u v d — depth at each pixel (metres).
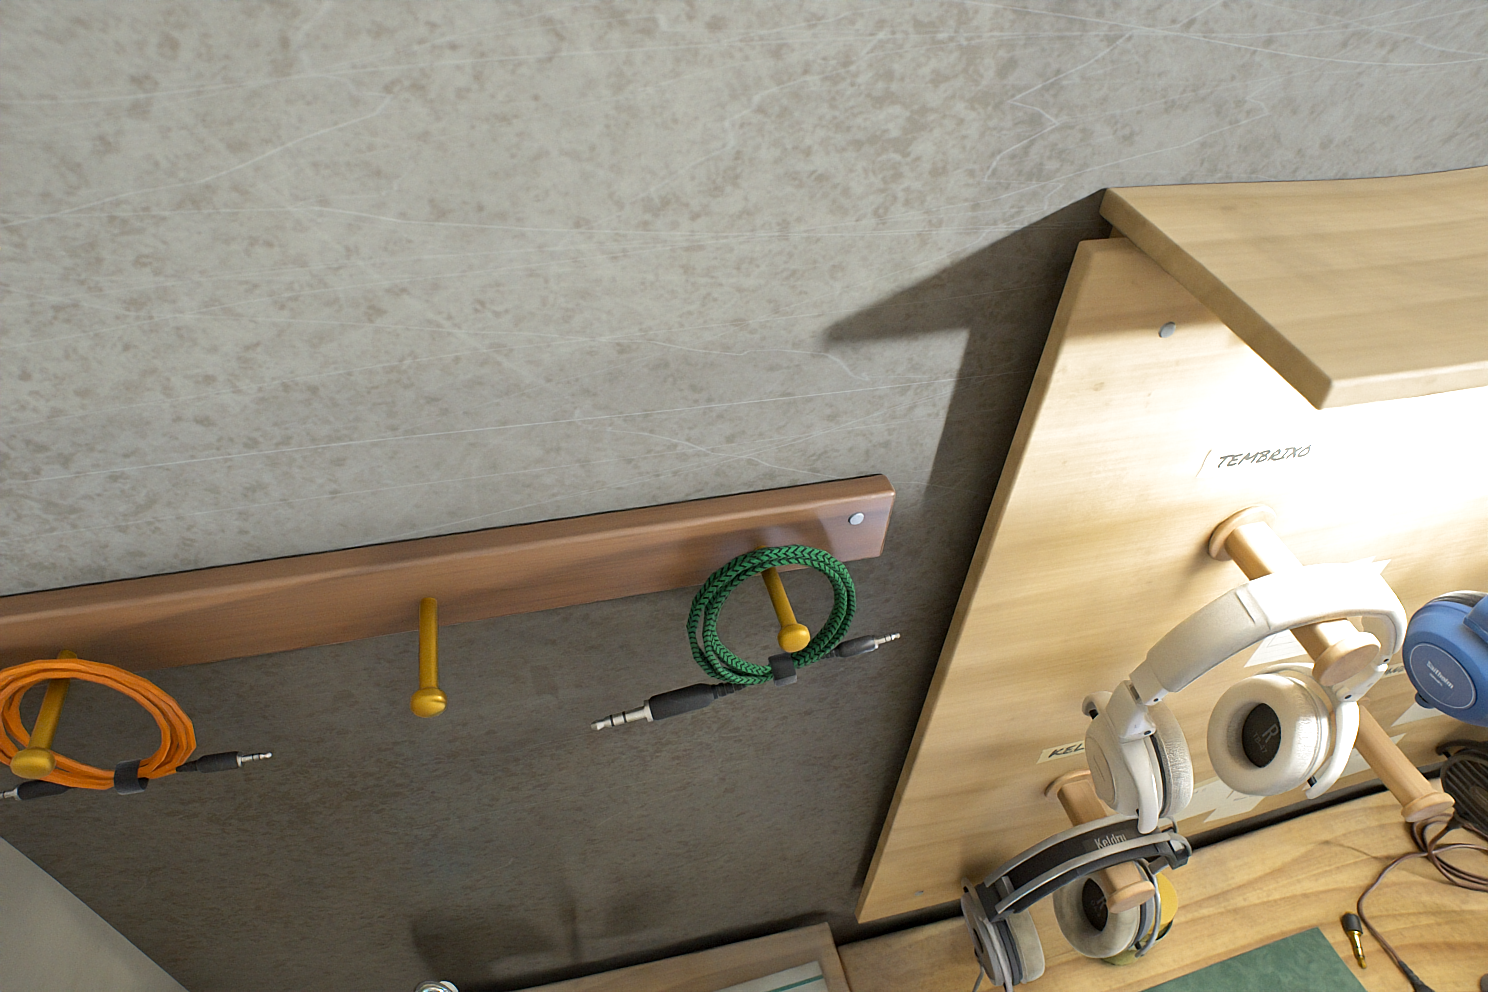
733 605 0.496
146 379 0.324
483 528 0.413
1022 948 0.693
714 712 0.565
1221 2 0.320
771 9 0.289
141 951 0.611
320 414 0.352
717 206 0.331
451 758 0.531
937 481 0.465
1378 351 0.284
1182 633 0.468
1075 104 0.337
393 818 0.561
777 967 0.792
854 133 0.325
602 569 0.426
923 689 0.606
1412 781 0.681
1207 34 0.328
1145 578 0.515
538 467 0.396
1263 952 0.871
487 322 0.342
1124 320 0.374
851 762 0.653
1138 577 0.513
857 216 0.348
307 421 0.353
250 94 0.269
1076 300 0.362
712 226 0.336
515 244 0.323
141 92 0.260
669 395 0.385
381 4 0.261
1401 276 0.323
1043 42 0.317
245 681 0.445
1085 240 0.355
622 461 0.405
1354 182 0.386
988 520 0.458
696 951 0.802
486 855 0.620
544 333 0.351
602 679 0.514
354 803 0.540
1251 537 0.487
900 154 0.335
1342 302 0.306
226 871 0.562
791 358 0.387
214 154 0.278
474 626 0.457
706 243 0.341
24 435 0.325
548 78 0.288
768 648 0.532
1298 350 0.282
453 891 0.645
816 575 0.495
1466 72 0.368
